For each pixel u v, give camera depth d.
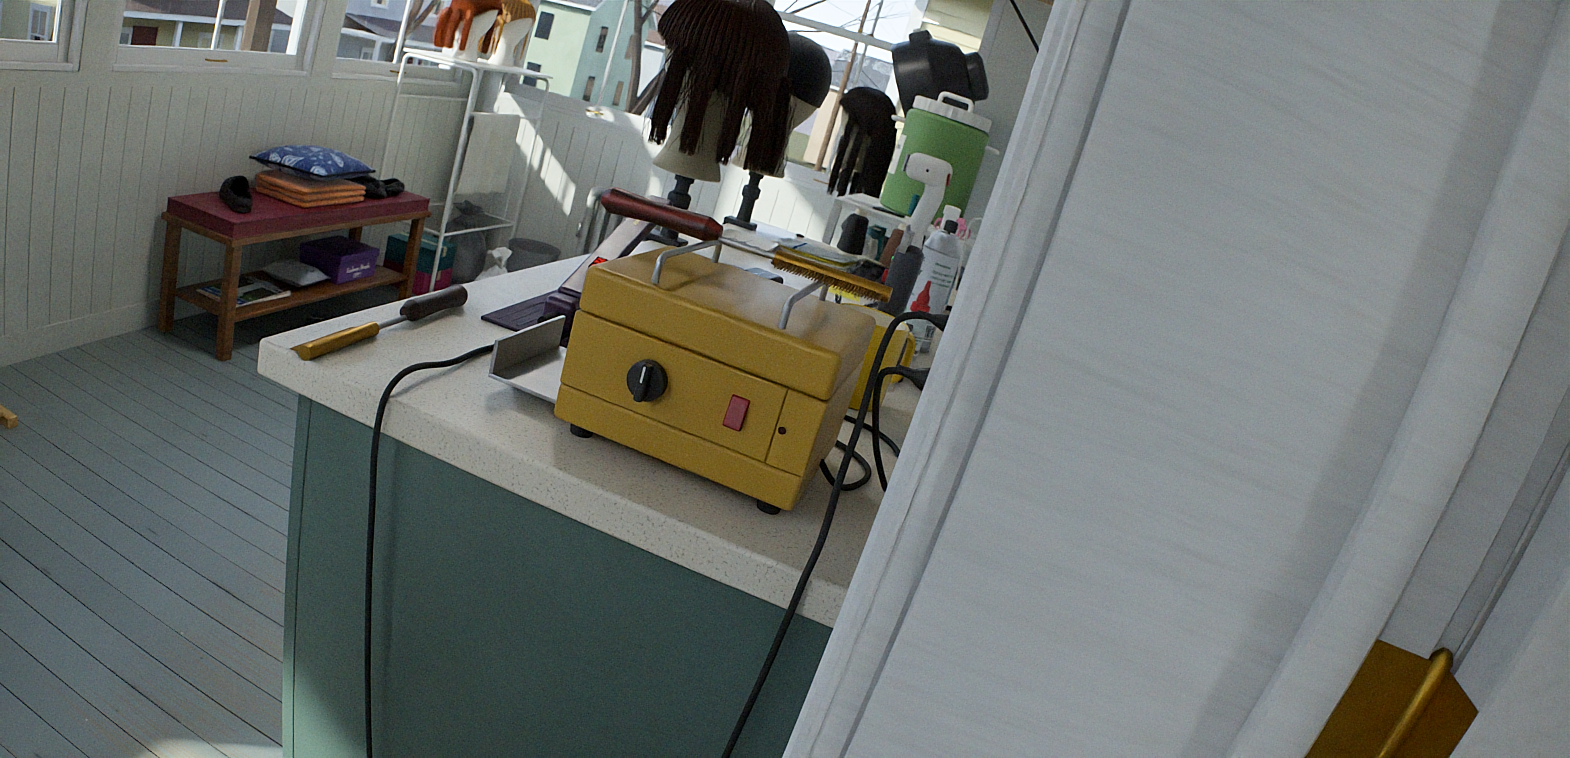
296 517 0.746
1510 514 0.319
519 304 0.962
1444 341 0.300
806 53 1.740
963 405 0.377
